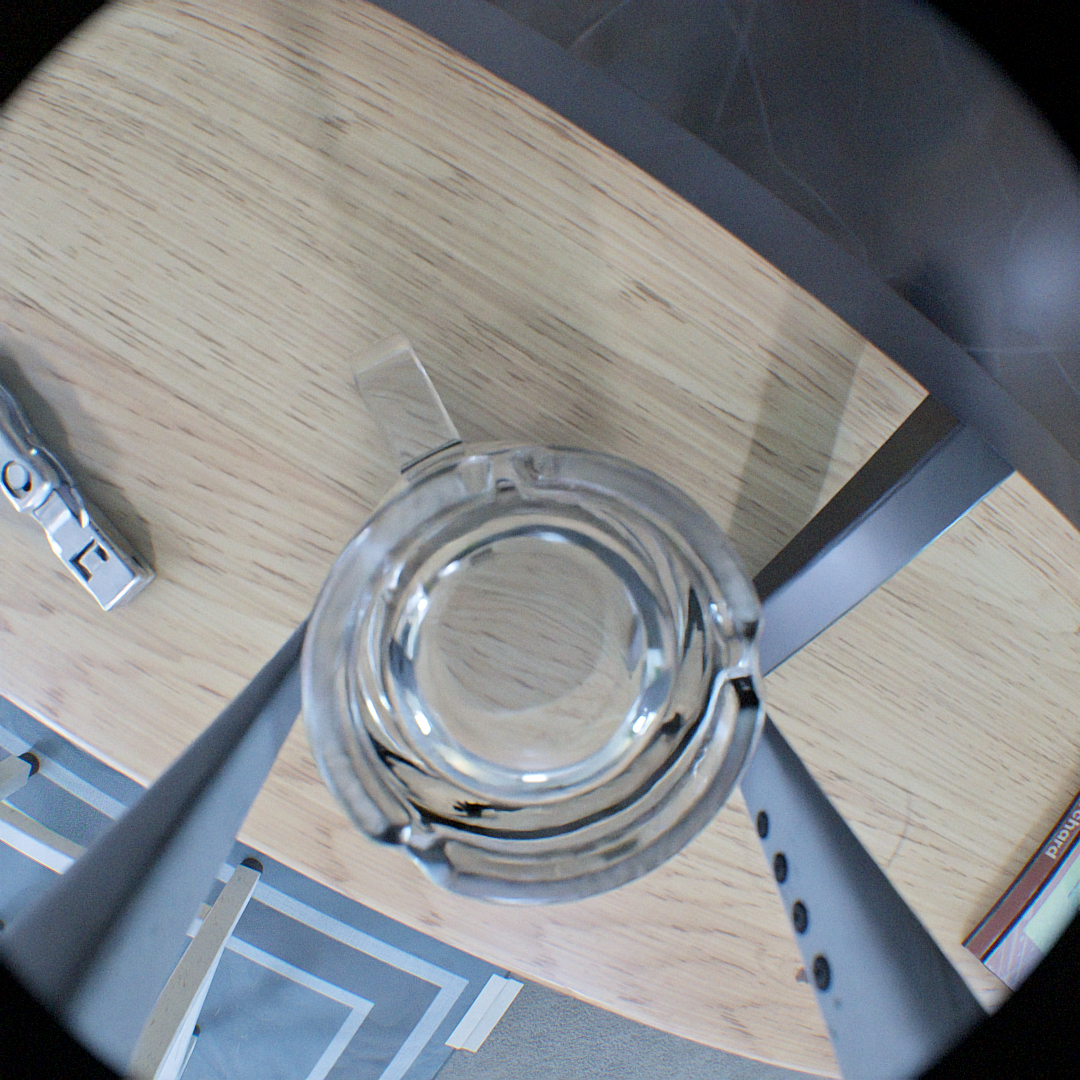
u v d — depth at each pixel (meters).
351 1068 0.741
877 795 0.181
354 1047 0.740
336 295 0.158
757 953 0.180
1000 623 0.183
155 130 0.150
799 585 0.149
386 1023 0.742
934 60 0.056
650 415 0.168
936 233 0.080
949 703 0.182
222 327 0.155
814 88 0.071
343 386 0.159
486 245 0.161
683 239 0.166
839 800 0.180
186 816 0.051
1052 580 0.184
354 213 0.157
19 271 0.148
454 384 0.162
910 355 0.111
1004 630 0.183
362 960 0.735
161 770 0.159
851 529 0.138
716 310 0.168
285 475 0.159
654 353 0.167
